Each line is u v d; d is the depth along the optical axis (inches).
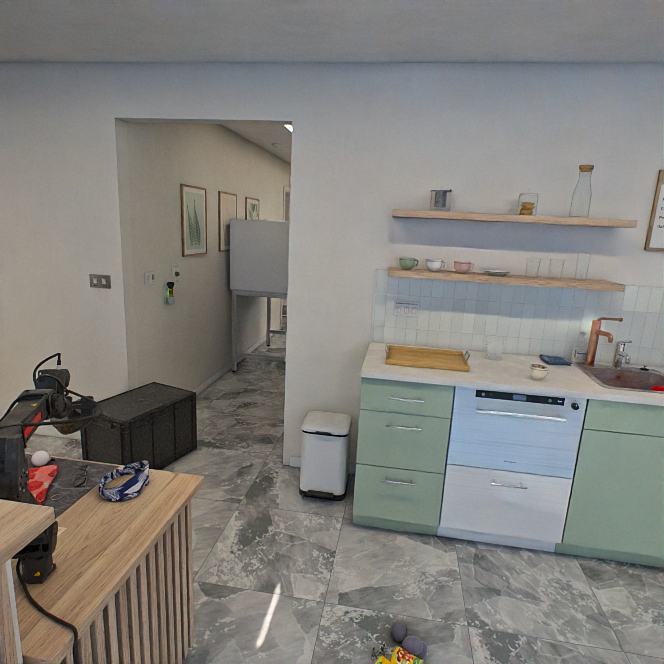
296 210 107.27
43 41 95.52
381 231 105.32
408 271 97.77
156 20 82.55
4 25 88.24
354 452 118.04
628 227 92.13
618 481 85.55
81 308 121.32
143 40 92.23
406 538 95.14
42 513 30.64
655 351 101.44
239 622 73.21
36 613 38.73
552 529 89.57
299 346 114.24
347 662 67.40
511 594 81.72
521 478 88.35
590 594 82.64
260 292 184.14
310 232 107.85
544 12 72.38
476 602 79.55
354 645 70.20
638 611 79.38
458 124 98.16
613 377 97.54
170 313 143.62
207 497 105.74
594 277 100.44
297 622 73.75
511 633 73.72
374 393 89.22
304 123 102.91
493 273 97.33
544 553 92.74
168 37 90.05
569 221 90.89
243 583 81.14
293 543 91.95
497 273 96.76
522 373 91.56
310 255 109.00
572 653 70.71
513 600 80.40
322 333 112.62
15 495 35.05
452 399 87.09
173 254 142.45
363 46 89.61
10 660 32.14
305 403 117.24
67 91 109.61
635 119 92.98
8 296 123.93
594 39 81.24
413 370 89.91
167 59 102.58
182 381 155.57
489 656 69.51
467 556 90.76
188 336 157.26
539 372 86.54
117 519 51.22
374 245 106.22
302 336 113.57
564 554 92.74
